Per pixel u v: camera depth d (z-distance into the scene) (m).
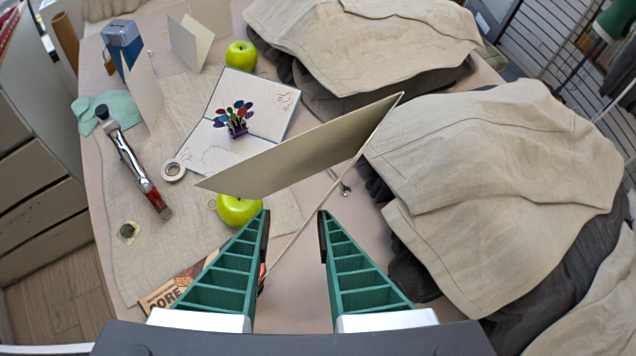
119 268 0.419
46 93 0.718
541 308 0.352
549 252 0.344
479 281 0.370
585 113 2.139
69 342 0.929
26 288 0.974
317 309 0.444
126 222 0.455
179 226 0.472
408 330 0.061
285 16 0.611
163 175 0.498
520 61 2.496
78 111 0.532
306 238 0.498
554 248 0.355
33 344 0.856
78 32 0.851
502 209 0.364
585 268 0.375
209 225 0.482
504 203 0.370
